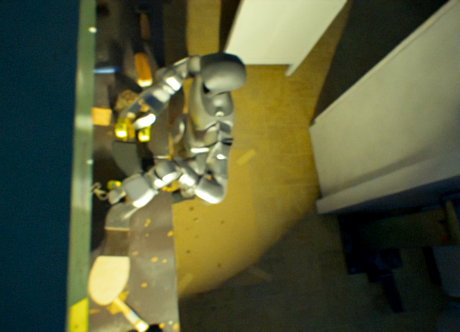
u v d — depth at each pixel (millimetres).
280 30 1968
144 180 873
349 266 2140
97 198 1075
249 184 2178
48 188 326
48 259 309
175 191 2044
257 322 1921
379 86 1666
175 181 2064
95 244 1030
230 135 1033
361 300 2115
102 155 1123
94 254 1020
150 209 1104
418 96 1427
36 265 300
